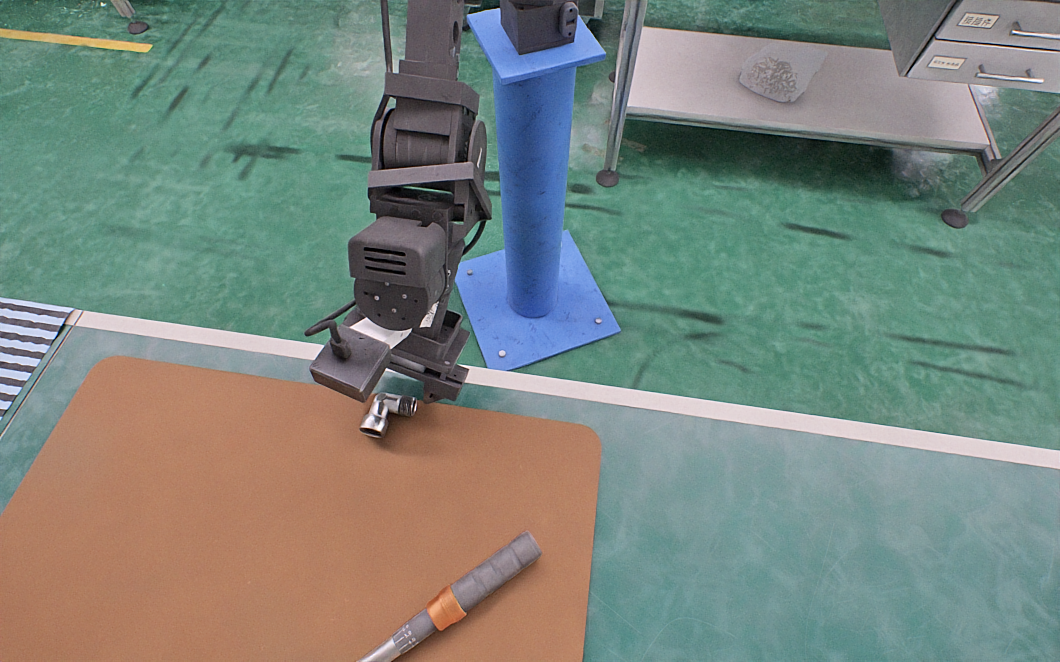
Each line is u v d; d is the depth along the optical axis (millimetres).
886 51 1799
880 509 514
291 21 2233
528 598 472
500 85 884
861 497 519
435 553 489
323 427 547
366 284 381
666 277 1609
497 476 524
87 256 1636
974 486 525
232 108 1968
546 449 537
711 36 1835
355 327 395
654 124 1937
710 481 526
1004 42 1230
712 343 1499
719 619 468
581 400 567
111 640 455
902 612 471
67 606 467
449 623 445
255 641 455
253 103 1982
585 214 1728
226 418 551
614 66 2098
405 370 471
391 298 384
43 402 563
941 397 1424
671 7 2296
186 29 2201
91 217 1712
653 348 1491
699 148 1878
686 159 1851
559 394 570
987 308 1560
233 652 451
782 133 1665
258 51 2134
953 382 1445
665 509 513
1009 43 1231
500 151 1027
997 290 1591
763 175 1816
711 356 1480
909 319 1541
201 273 1608
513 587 476
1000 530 505
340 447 537
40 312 611
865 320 1539
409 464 529
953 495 520
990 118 1961
